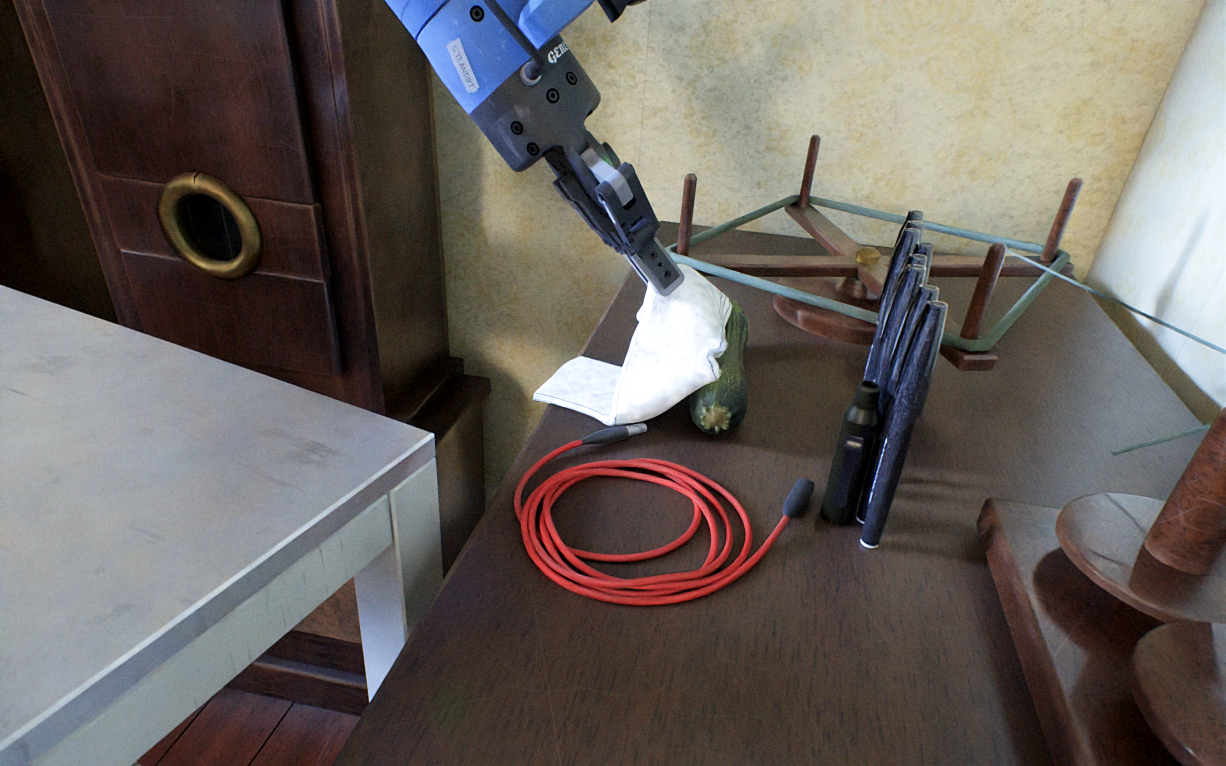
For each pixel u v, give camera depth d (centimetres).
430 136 94.2
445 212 104.0
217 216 107.1
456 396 104.7
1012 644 37.4
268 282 86.3
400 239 90.5
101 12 75.8
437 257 101.4
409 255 93.4
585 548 41.1
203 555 33.8
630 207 47.8
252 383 46.5
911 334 36.8
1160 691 29.0
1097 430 55.4
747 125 90.2
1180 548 35.5
